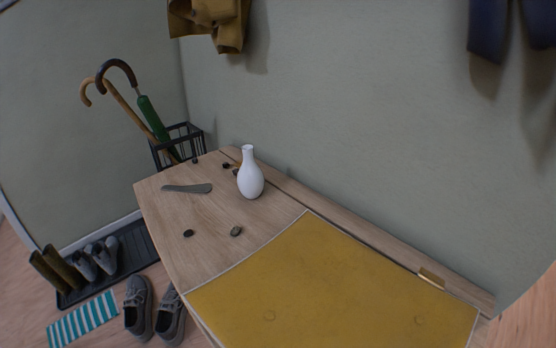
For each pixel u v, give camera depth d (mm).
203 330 244
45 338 337
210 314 244
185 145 1093
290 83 446
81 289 618
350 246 341
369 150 370
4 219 853
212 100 763
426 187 305
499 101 163
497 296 216
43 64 395
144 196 508
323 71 371
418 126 280
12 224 443
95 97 656
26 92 379
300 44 378
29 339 270
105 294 645
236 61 556
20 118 395
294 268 307
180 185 549
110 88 481
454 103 220
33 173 522
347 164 423
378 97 313
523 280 168
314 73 388
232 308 254
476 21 106
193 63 774
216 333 224
